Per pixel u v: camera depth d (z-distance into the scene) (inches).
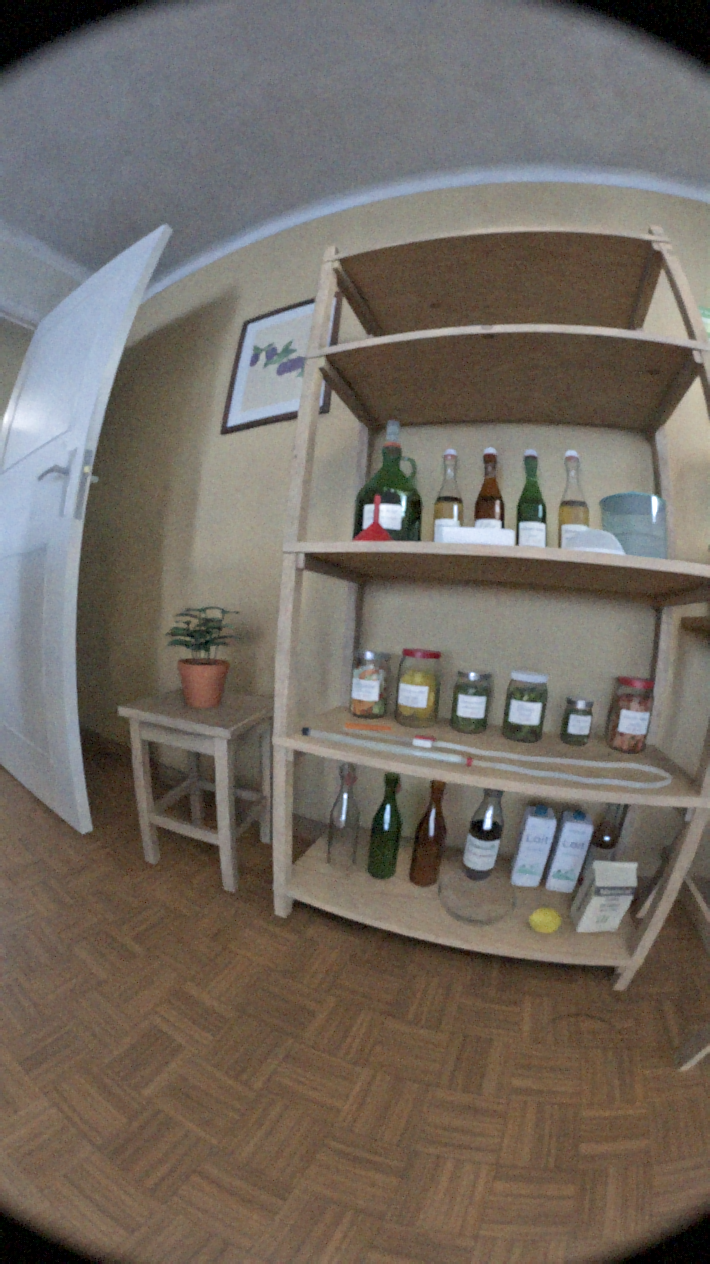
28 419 37.67
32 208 22.67
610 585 26.78
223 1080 12.25
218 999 18.71
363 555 26.06
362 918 25.67
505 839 34.61
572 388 24.64
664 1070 9.34
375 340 23.42
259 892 31.96
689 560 27.03
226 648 46.64
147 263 29.20
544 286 23.87
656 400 22.27
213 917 27.36
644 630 29.21
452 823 36.71
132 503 53.95
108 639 57.14
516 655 33.99
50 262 36.40
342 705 38.92
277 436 42.89
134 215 33.63
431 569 30.49
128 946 21.38
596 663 31.12
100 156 18.65
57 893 24.24
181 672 33.58
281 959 23.79
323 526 40.92
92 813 39.29
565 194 25.24
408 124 21.14
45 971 15.71
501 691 34.63
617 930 21.15
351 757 25.40
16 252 29.07
